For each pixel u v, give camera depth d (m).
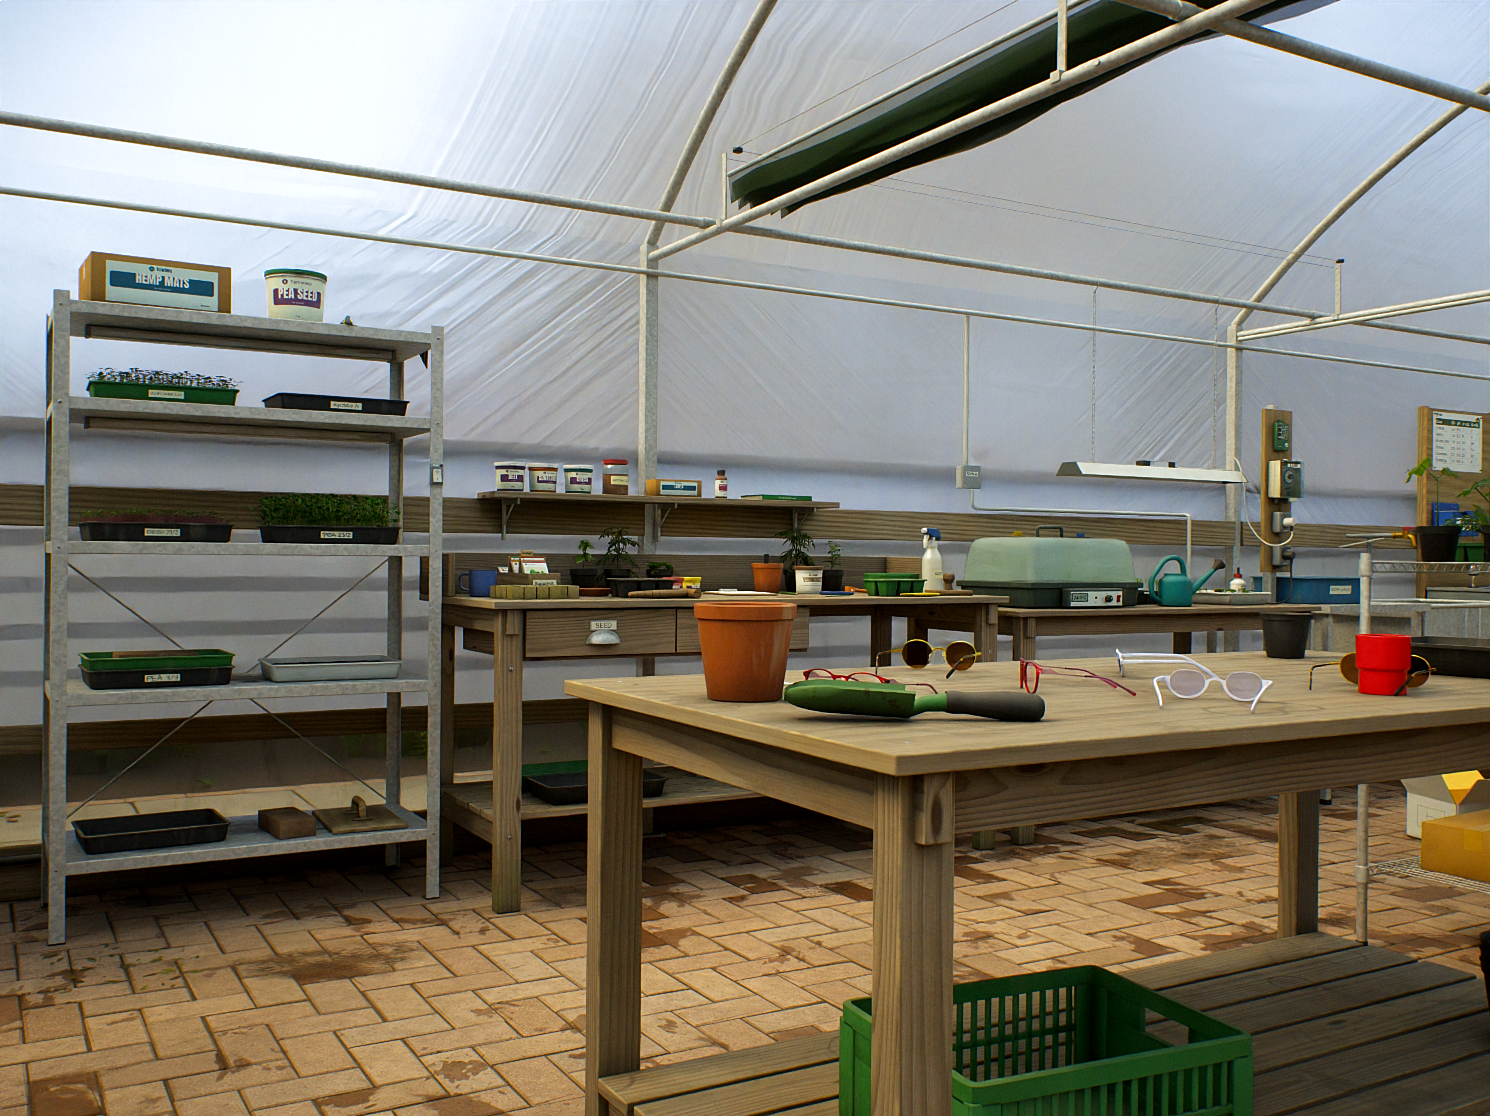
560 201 4.044
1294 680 2.015
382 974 3.100
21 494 3.678
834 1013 2.870
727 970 3.156
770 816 4.941
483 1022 2.793
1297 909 2.613
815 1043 2.002
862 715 1.521
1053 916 3.659
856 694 1.443
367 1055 2.602
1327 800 5.353
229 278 3.585
